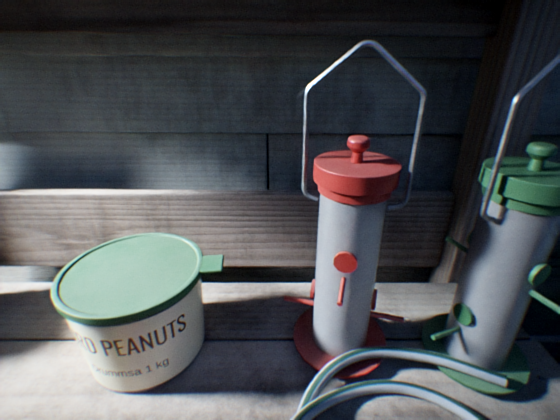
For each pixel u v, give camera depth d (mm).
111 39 470
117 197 502
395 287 518
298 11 398
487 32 409
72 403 344
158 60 490
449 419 332
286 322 449
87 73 495
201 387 362
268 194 503
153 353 336
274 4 395
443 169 562
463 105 516
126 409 339
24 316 455
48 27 403
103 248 400
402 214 518
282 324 446
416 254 551
